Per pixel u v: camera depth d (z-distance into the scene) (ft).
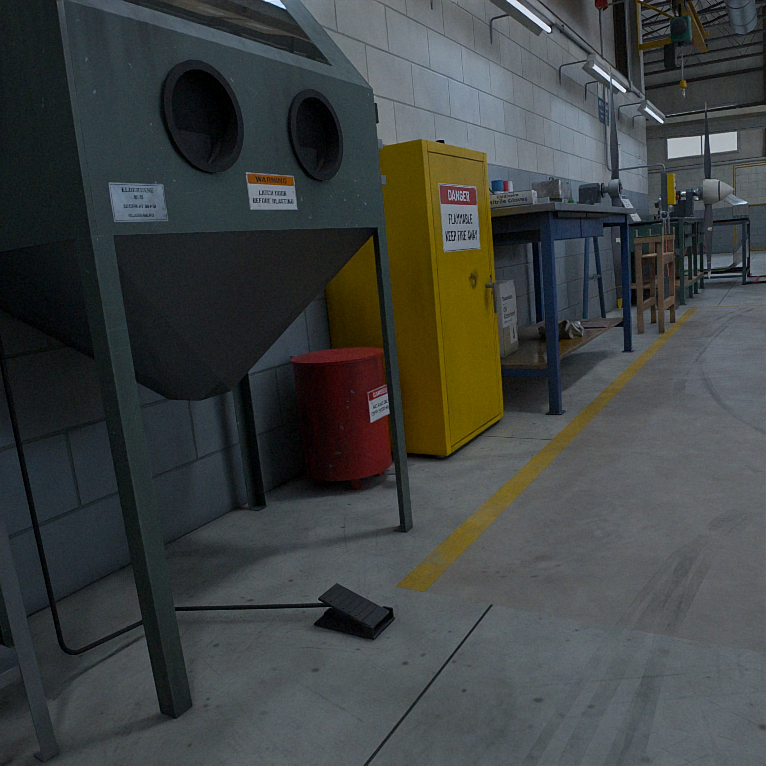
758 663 3.759
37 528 3.971
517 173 14.353
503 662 4.043
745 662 3.782
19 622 3.385
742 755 3.100
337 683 3.994
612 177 17.101
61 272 3.770
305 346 8.111
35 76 3.253
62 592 5.379
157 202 3.625
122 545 5.884
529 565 5.245
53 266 3.733
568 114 17.697
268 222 4.415
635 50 26.651
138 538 3.593
